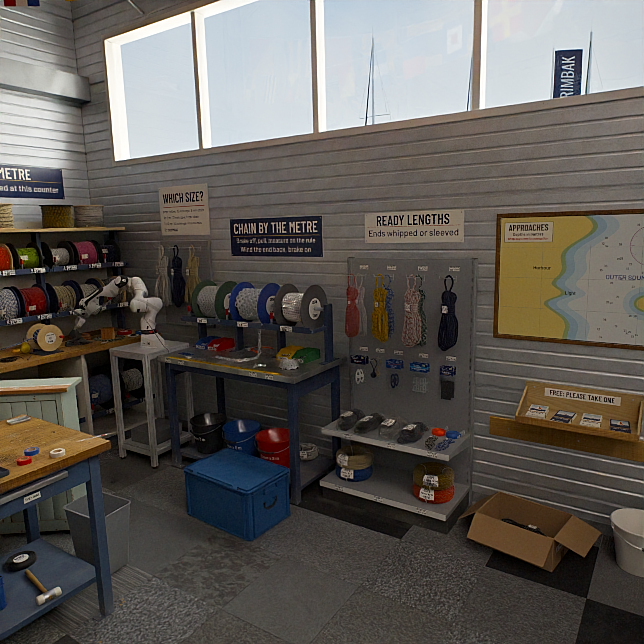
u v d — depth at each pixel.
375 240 3.698
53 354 4.260
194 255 4.676
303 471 3.873
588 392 3.100
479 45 3.153
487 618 2.537
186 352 4.209
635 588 2.717
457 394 3.475
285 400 4.378
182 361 3.962
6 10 4.579
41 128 4.902
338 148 3.746
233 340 4.342
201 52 4.366
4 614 2.359
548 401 3.231
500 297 3.294
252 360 3.896
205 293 4.234
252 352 4.150
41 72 4.695
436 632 2.458
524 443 3.368
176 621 2.570
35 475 2.221
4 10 4.563
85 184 5.300
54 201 5.050
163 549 3.156
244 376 3.706
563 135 2.971
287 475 3.417
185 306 4.803
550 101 2.976
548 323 3.166
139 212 4.996
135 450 4.310
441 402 3.587
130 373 5.134
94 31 4.924
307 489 3.835
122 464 4.329
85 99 5.055
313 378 3.684
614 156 2.855
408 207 3.534
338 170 3.774
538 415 3.075
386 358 3.719
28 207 4.853
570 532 2.904
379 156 3.588
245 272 4.396
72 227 4.707
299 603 2.672
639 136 2.781
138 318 5.237
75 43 5.096
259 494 3.241
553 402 3.216
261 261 4.289
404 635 2.445
